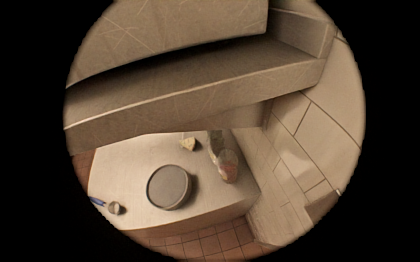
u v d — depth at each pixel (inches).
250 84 4.43
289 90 5.21
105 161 23.99
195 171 21.20
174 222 16.51
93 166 23.28
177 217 16.63
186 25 4.52
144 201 18.40
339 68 4.27
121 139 4.42
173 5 3.97
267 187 15.18
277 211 13.78
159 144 25.79
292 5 5.23
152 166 22.54
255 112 10.52
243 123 11.06
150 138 27.11
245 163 21.22
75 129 3.55
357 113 3.97
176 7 4.04
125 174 21.79
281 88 5.00
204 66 4.90
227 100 4.62
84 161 65.15
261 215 21.13
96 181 20.94
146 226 15.85
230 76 4.17
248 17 4.87
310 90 6.01
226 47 6.13
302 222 8.97
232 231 40.06
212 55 5.59
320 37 4.08
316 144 6.47
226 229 40.71
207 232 40.57
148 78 4.77
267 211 17.37
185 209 17.32
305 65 4.54
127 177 21.36
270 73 4.35
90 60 4.20
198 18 4.47
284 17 5.32
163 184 18.23
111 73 5.79
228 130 26.35
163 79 4.55
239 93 4.56
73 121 3.54
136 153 24.78
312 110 6.22
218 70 4.55
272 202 14.70
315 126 6.28
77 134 3.69
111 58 4.45
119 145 26.59
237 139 23.29
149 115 4.10
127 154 24.79
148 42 4.52
